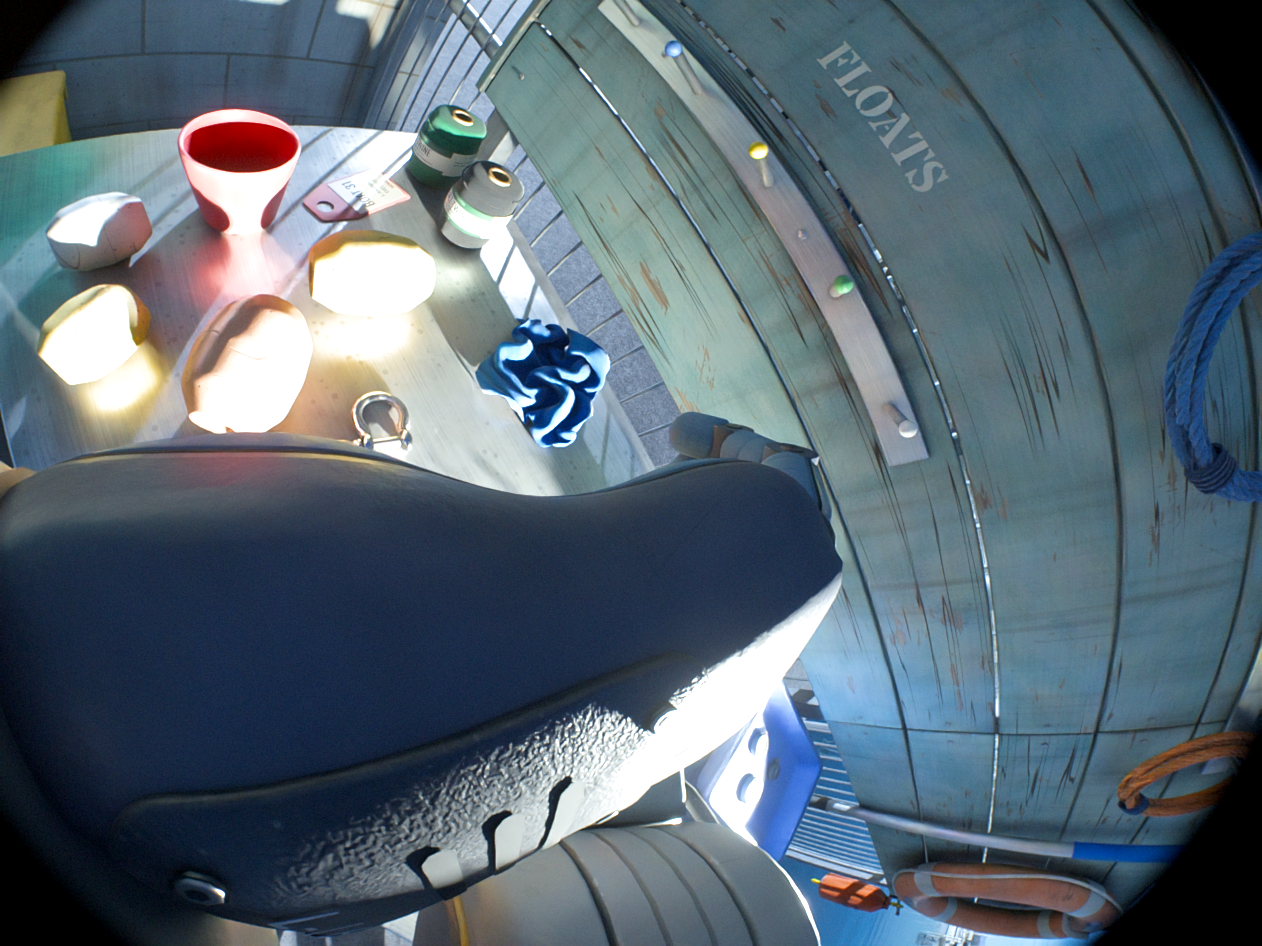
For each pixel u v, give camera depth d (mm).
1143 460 200
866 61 217
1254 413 113
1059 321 222
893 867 645
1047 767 321
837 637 508
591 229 483
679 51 242
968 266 256
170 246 232
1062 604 284
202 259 252
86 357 155
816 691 577
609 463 517
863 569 446
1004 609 334
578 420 467
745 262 388
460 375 411
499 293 477
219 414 201
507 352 431
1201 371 120
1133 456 207
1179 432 147
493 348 448
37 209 138
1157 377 174
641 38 308
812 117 274
